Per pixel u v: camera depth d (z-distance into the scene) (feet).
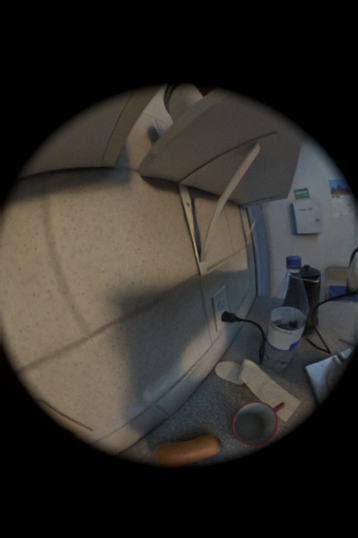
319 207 2.072
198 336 0.777
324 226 2.172
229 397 0.635
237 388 0.688
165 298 0.577
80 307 0.318
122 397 0.377
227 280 1.068
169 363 0.595
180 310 0.649
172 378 0.610
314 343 0.667
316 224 2.235
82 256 0.324
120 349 0.410
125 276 0.439
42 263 0.226
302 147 1.410
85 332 0.322
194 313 0.736
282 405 0.295
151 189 0.497
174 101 0.205
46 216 0.217
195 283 0.735
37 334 0.196
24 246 0.175
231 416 0.474
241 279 1.375
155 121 0.441
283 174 0.487
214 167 0.462
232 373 0.844
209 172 0.524
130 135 0.360
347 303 0.698
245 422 0.384
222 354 1.113
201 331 0.799
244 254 1.473
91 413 0.249
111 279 0.401
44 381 0.165
